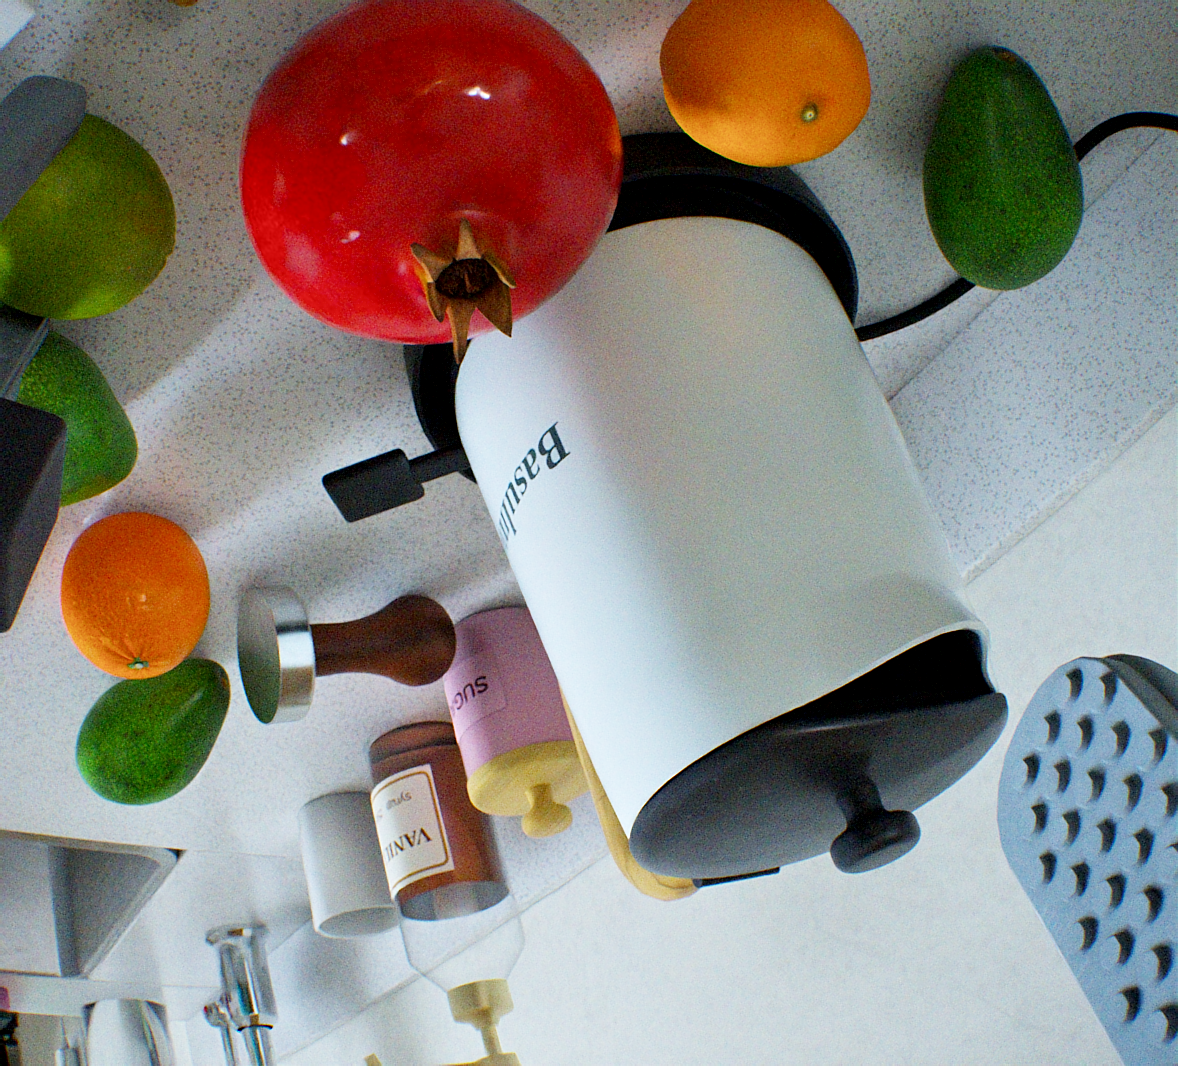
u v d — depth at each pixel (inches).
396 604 19.18
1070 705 3.29
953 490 17.44
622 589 11.11
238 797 24.56
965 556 17.04
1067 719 3.29
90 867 32.43
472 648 20.37
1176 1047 2.34
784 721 9.89
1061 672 3.39
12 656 18.14
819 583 10.30
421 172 9.03
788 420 11.25
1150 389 14.73
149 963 33.03
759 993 19.13
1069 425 15.83
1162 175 14.79
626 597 11.05
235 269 13.19
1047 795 3.25
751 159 11.70
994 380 17.09
